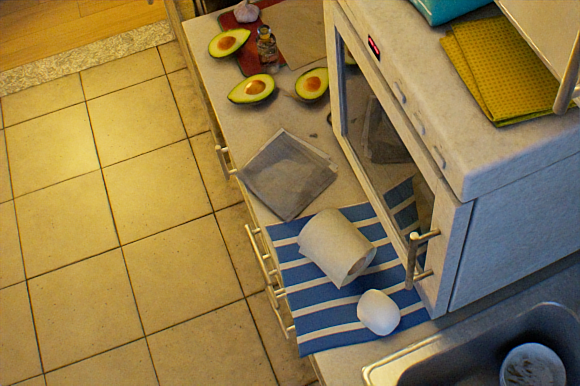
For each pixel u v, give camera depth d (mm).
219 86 1476
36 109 2402
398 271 1193
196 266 2012
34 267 1999
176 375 1793
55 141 2311
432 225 934
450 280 1006
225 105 1442
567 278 1176
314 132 1395
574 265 1191
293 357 1831
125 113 2391
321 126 1405
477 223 880
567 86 570
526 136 800
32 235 2072
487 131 805
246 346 1851
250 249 2050
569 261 1200
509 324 1149
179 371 1801
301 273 1192
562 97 582
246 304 1934
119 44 2608
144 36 2634
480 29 897
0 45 2608
